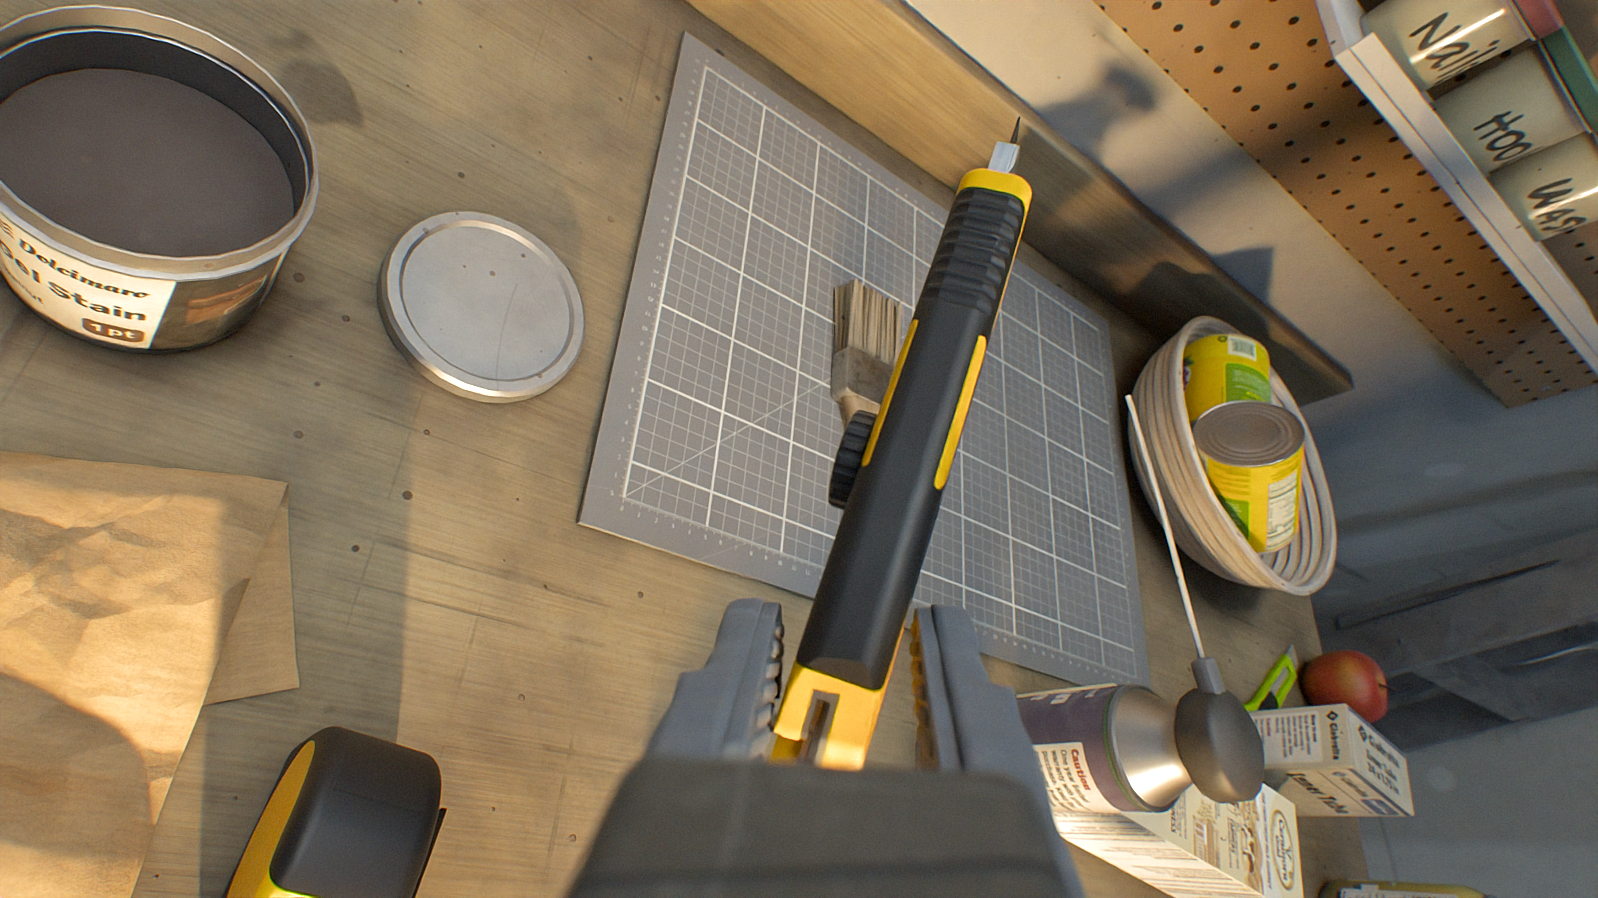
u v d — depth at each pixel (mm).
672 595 426
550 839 352
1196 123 667
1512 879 1414
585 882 51
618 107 518
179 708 288
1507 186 599
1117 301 830
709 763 63
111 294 279
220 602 301
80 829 260
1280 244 775
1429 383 942
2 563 265
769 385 511
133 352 320
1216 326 777
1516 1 455
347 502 349
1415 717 1405
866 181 645
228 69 306
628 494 426
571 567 399
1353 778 574
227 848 289
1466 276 756
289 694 314
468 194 433
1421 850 1522
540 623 381
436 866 324
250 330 348
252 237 311
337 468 351
